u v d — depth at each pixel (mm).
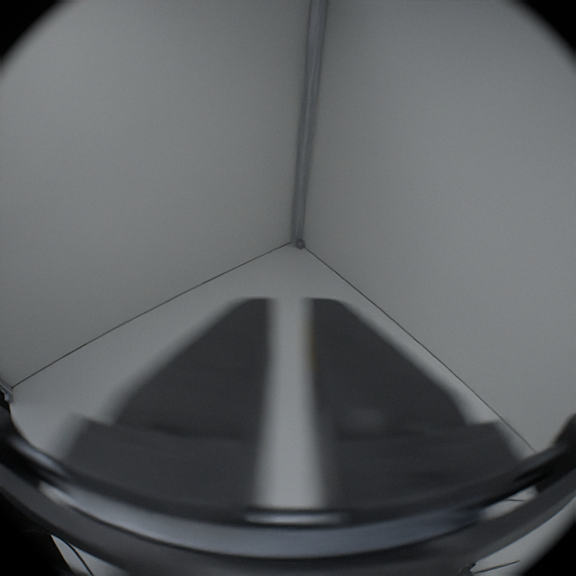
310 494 376
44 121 240
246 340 82
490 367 452
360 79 411
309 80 473
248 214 631
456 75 283
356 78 416
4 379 377
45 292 391
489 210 353
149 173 420
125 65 272
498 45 201
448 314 498
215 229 596
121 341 538
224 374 67
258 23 341
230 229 624
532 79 194
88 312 486
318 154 586
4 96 160
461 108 309
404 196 471
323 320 93
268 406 80
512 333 392
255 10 318
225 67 375
